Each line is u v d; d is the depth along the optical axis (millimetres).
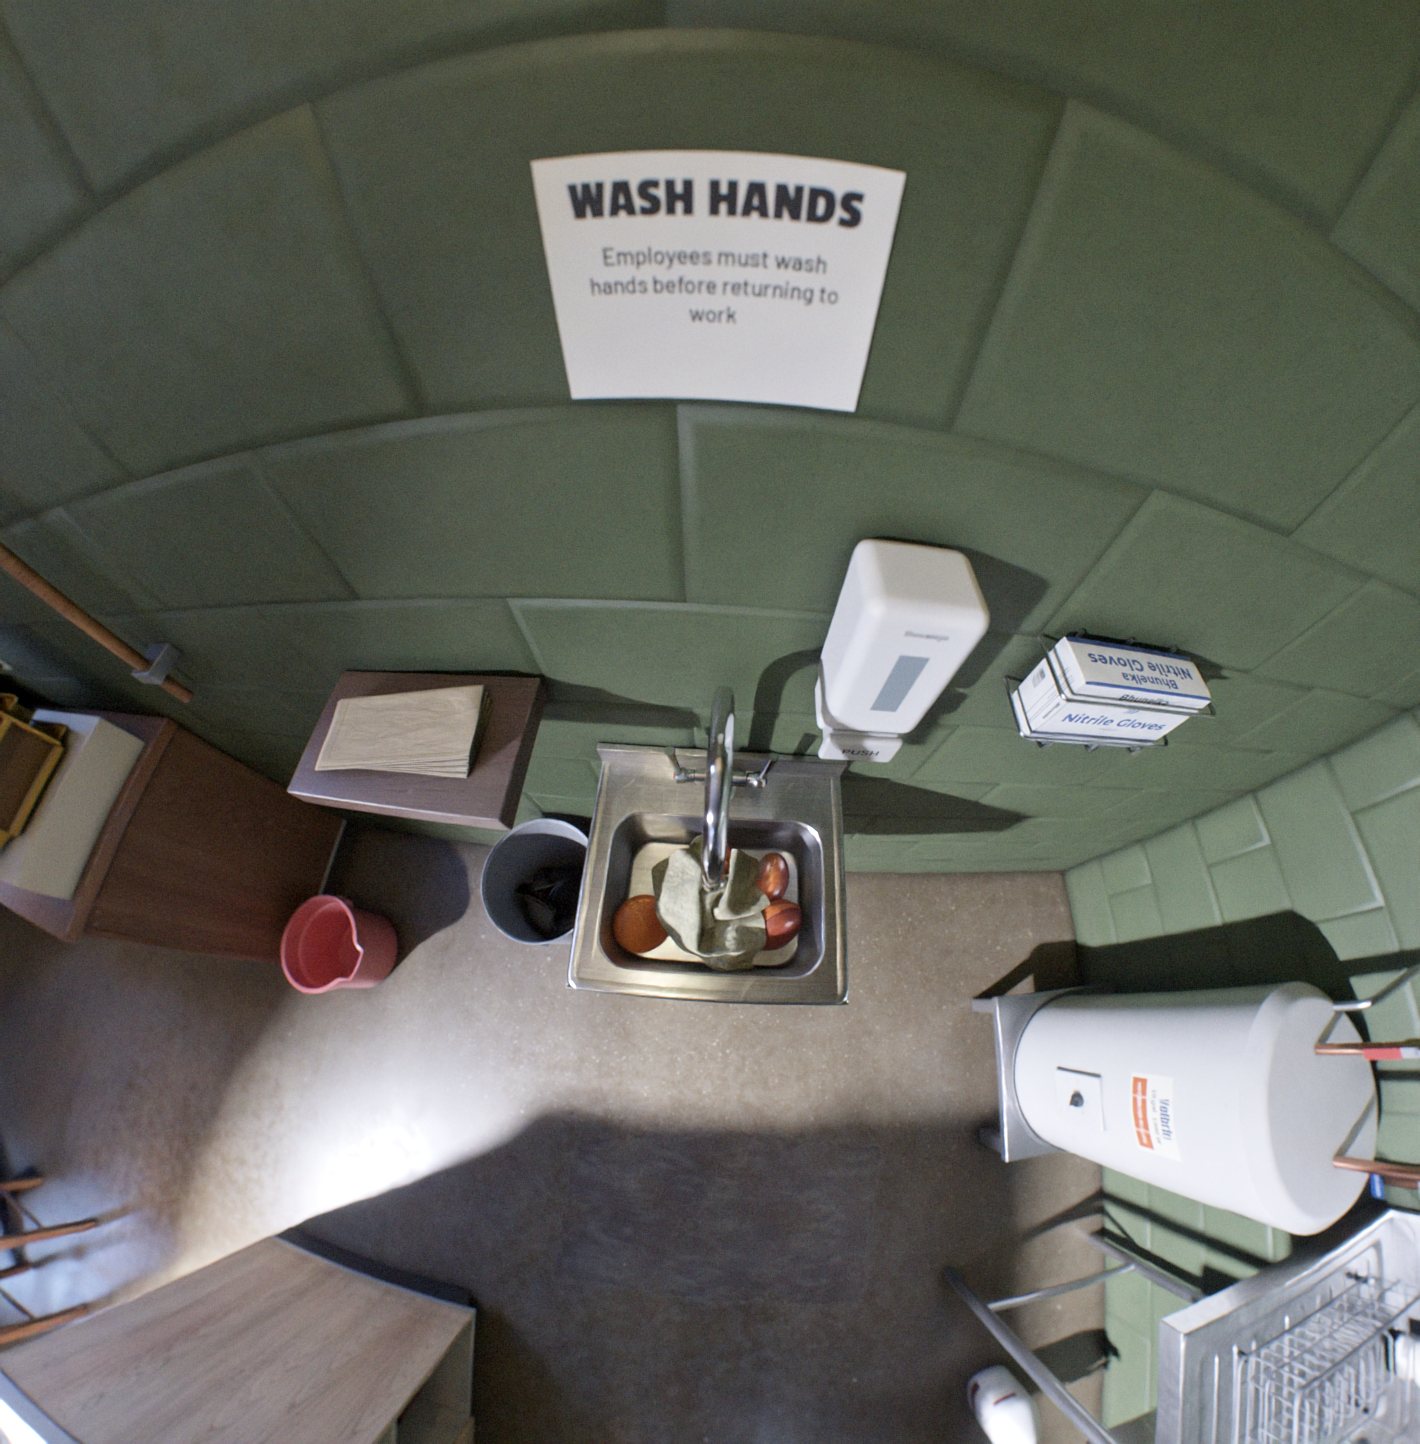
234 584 415
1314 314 145
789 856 824
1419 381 140
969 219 168
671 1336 809
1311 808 668
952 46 103
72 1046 892
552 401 279
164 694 667
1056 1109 848
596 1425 650
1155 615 405
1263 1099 424
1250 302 157
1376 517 237
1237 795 855
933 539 366
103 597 409
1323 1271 277
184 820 808
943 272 195
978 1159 1066
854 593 362
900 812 973
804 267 201
